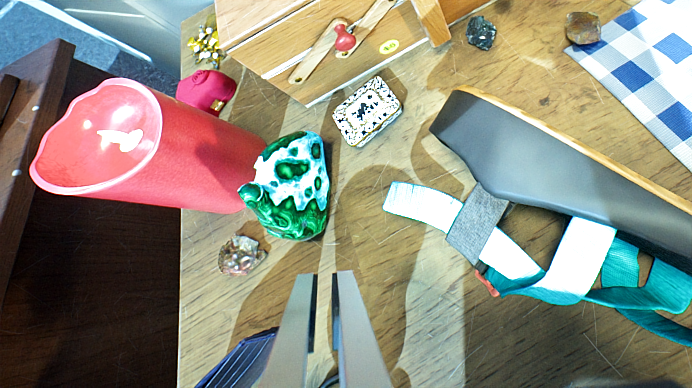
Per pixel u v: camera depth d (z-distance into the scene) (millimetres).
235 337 298
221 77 428
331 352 271
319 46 319
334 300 125
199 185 297
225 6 309
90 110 283
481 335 248
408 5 337
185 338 310
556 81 324
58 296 364
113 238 437
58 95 446
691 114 275
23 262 354
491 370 238
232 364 230
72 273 384
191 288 331
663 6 326
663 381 61
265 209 256
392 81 380
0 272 322
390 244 296
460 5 370
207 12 553
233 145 331
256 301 307
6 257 330
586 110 302
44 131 411
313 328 117
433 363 249
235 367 232
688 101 280
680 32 306
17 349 321
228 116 427
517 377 232
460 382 240
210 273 333
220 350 296
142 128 285
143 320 423
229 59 480
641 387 59
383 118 337
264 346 246
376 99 347
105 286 405
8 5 2583
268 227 273
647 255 243
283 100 413
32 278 354
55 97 442
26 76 460
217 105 428
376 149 345
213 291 323
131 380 385
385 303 276
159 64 918
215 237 350
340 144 360
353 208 322
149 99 273
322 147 335
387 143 344
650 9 329
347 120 345
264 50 305
